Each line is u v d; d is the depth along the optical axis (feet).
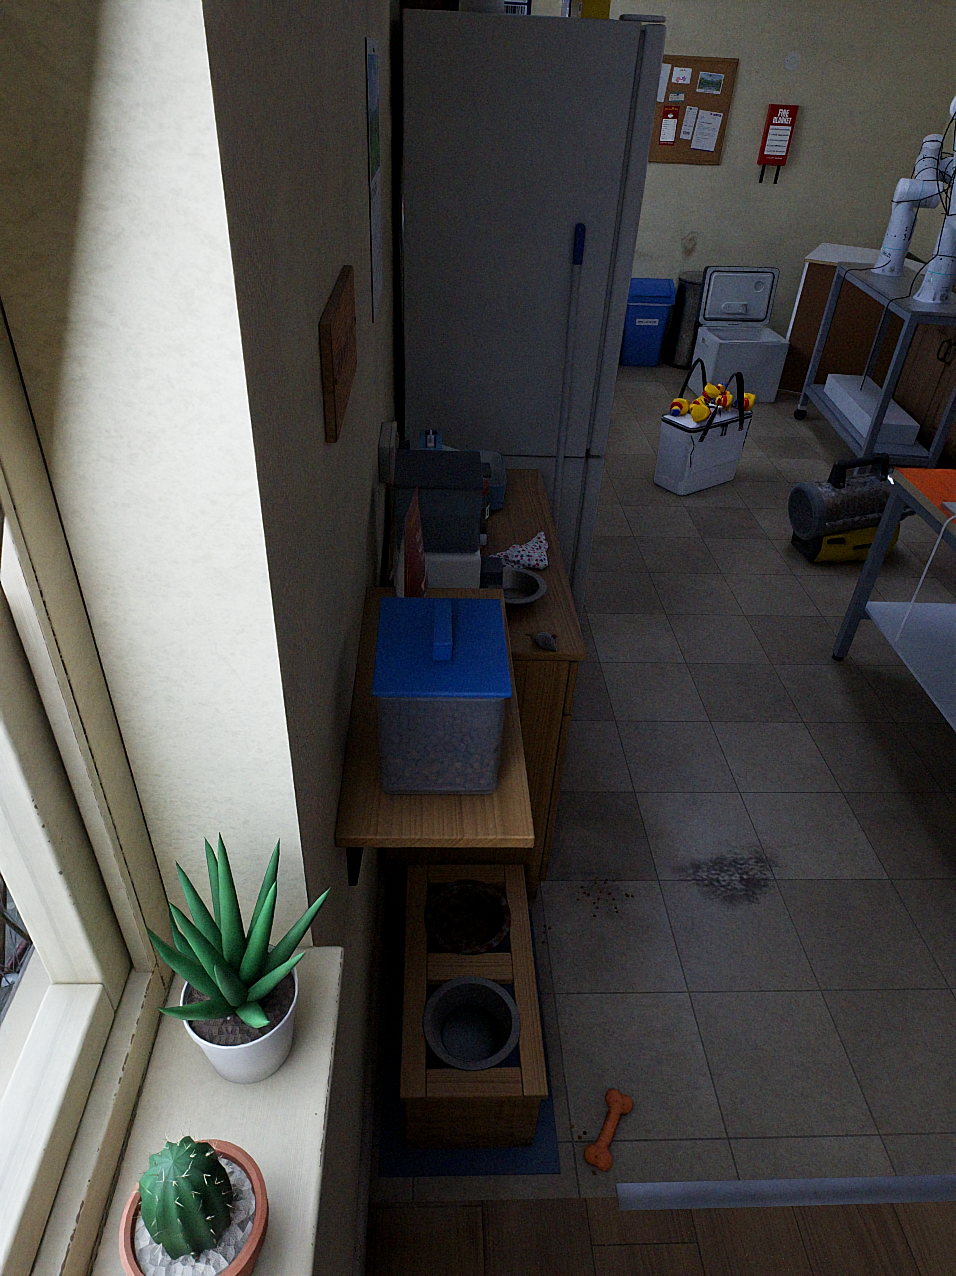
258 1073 2.228
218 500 1.710
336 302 2.722
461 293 7.393
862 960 6.253
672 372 18.099
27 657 1.680
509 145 6.728
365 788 3.376
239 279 1.482
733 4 15.358
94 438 1.622
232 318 1.498
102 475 1.668
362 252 4.096
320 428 2.614
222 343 1.523
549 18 6.243
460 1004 5.201
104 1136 1.995
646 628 9.828
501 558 6.046
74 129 1.318
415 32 6.265
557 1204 4.831
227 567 1.804
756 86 16.135
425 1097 4.629
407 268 7.254
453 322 7.539
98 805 1.941
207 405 1.591
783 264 18.098
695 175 17.017
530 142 6.720
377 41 4.780
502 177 6.862
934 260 11.767
